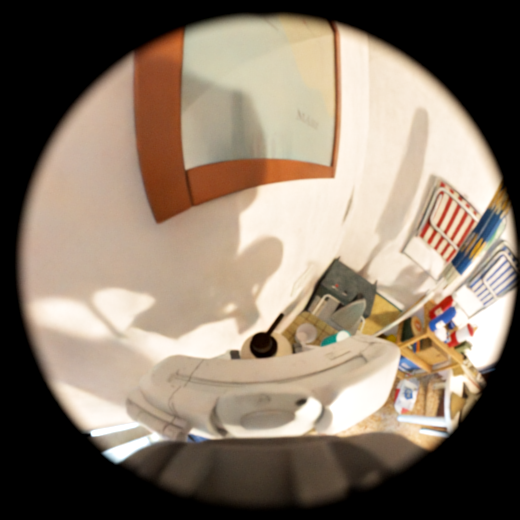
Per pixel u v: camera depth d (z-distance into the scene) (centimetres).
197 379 5.9
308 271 43.2
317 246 39.8
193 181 5.9
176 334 12.4
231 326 22.8
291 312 69.1
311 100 6.3
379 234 71.2
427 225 34.3
